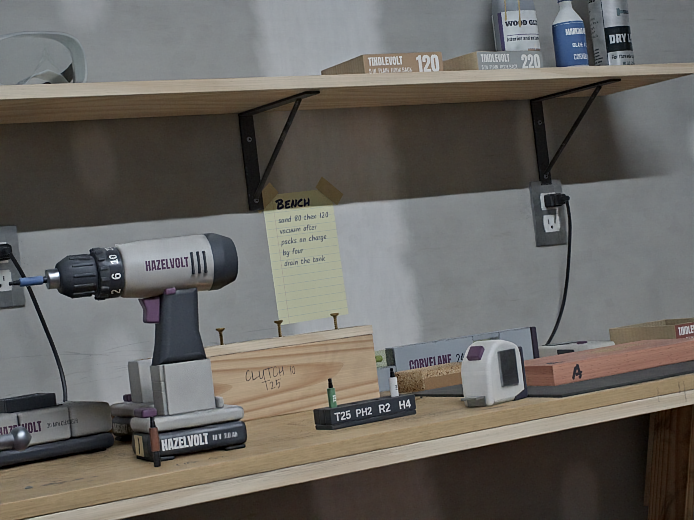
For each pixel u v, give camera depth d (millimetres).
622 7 2569
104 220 2187
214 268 1615
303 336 1980
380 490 2404
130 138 2219
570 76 2369
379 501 2401
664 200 2777
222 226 2289
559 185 2640
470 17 2570
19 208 2121
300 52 2385
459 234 2524
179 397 1597
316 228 2376
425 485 2450
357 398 2013
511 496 2541
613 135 2723
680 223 2794
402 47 2490
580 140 2680
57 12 2173
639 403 1803
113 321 2183
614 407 1782
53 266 2141
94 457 1702
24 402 1737
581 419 1753
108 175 2196
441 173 2513
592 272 2672
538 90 2495
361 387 2017
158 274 1590
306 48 2391
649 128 2770
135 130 2224
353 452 1586
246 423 1902
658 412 2640
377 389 2028
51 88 1910
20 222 2120
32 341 2117
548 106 2647
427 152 2501
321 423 1704
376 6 2468
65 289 1566
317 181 2384
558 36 2521
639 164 2751
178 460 1568
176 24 2273
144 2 2247
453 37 2547
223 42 2313
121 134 2212
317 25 2405
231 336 2283
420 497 2444
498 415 1690
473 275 2533
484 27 2584
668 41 2812
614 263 2701
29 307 2118
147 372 1832
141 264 1584
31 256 2125
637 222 2738
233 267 1629
